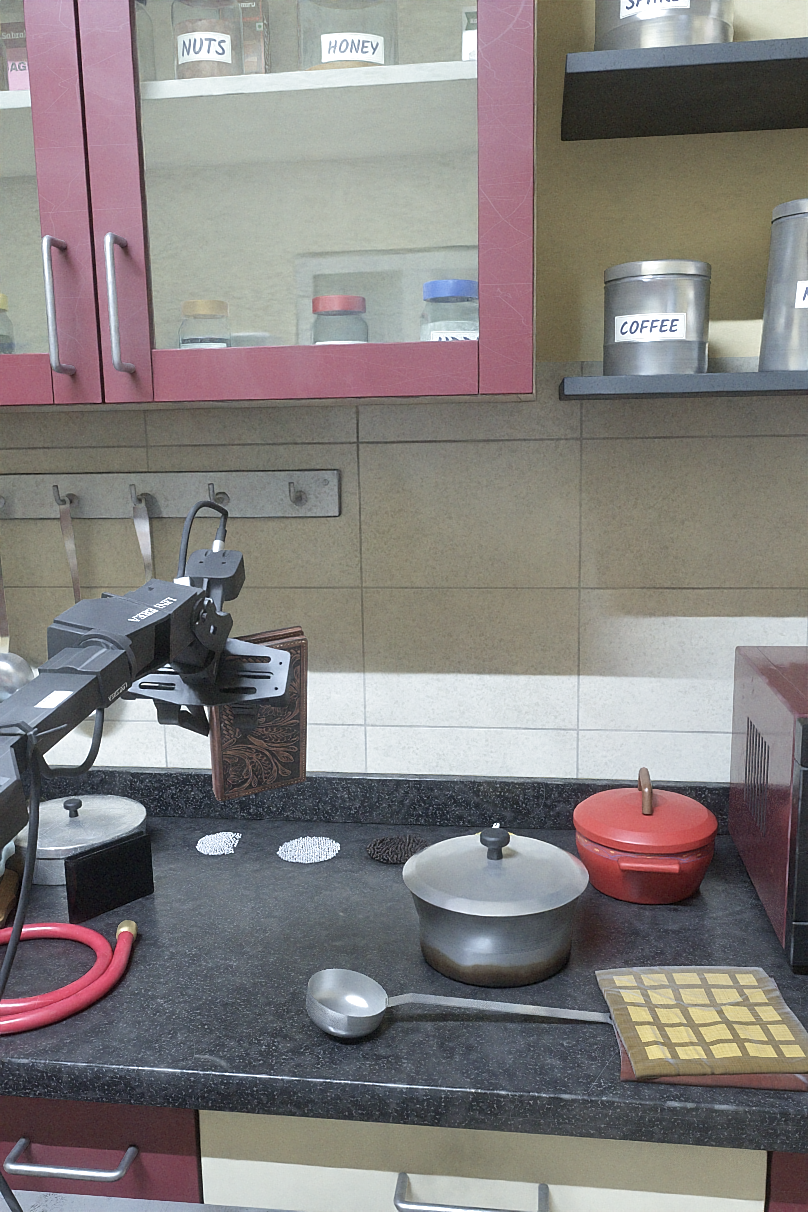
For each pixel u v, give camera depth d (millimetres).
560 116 1281
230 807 1486
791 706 1048
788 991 1015
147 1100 918
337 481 1384
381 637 1431
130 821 1345
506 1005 969
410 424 1373
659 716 1400
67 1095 929
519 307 1022
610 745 1416
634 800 1243
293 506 1397
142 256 1062
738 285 1289
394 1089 884
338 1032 930
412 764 1459
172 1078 911
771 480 1325
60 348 1091
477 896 1016
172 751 1504
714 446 1326
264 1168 956
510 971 1023
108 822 1341
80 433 1435
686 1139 856
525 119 990
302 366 1061
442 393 1047
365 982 998
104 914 1204
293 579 1433
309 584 1431
